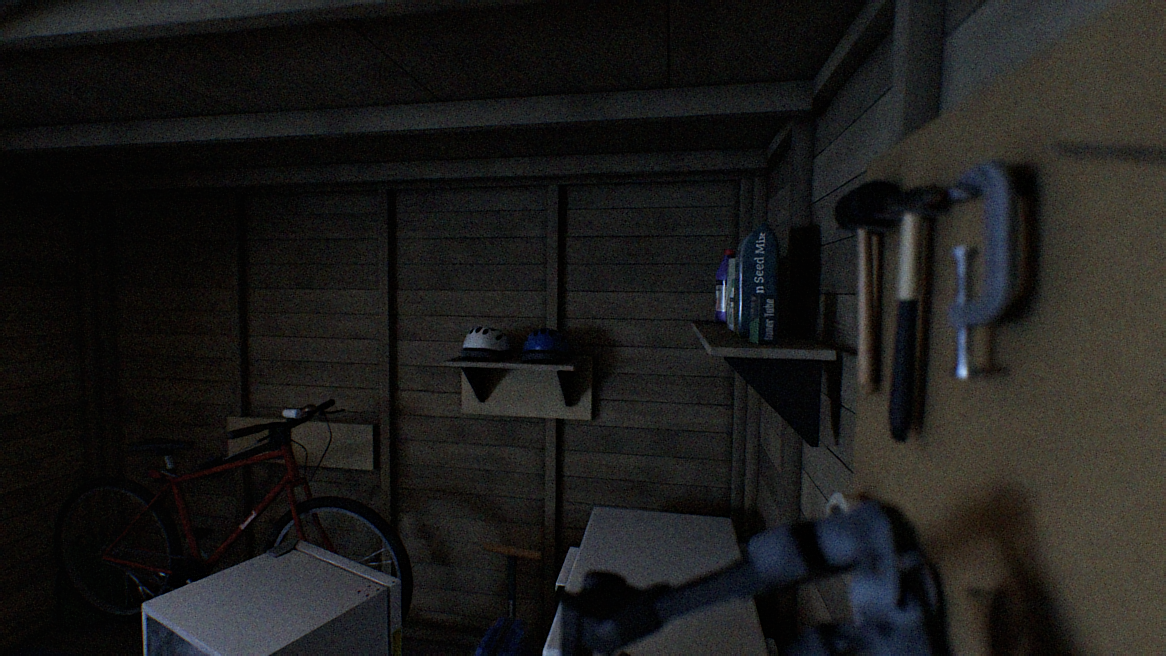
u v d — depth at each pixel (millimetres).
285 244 2751
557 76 1320
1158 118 356
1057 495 441
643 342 2438
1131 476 371
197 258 2855
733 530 1962
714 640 1339
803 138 1501
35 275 2689
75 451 2889
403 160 2195
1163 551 346
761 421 2227
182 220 2858
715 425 2399
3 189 2553
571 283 2484
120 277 2954
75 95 1483
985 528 538
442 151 2046
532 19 1044
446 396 2634
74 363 2875
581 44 1147
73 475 2882
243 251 2793
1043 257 463
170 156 2165
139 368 2966
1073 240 429
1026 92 491
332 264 2708
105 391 2960
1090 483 407
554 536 2521
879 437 811
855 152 1154
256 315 2807
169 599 1483
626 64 1246
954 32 756
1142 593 360
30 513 2690
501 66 1264
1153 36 362
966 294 521
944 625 612
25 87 1427
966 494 574
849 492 1144
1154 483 353
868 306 804
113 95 1480
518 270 2528
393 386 2678
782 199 1904
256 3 890
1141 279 367
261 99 1500
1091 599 403
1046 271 459
